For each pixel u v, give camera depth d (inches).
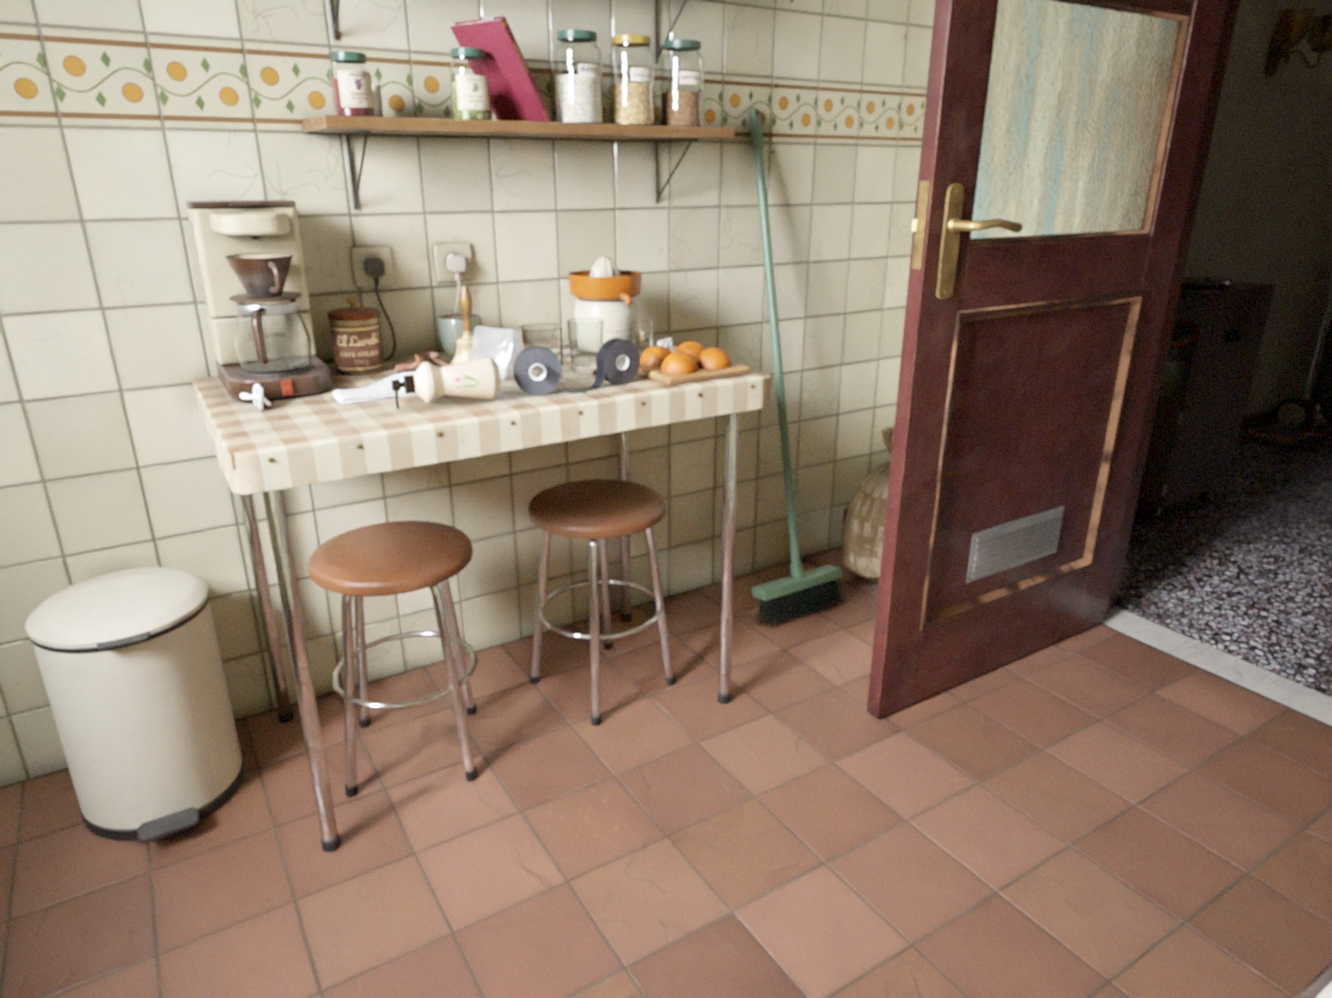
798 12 83.01
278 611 73.59
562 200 76.05
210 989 49.84
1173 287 80.45
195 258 62.67
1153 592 97.30
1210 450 117.33
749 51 81.40
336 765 68.75
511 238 74.63
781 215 88.96
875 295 99.31
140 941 52.97
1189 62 69.82
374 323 65.40
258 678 74.37
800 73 85.11
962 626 76.67
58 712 58.18
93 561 65.01
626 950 52.35
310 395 59.78
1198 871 58.26
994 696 77.81
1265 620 91.18
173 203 60.95
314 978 50.53
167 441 65.23
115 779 59.21
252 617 72.56
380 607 78.39
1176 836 61.34
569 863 58.97
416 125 60.49
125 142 58.47
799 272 92.44
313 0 61.78
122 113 57.94
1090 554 84.61
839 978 50.51
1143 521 117.23
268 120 62.50
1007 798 65.10
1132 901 55.85
